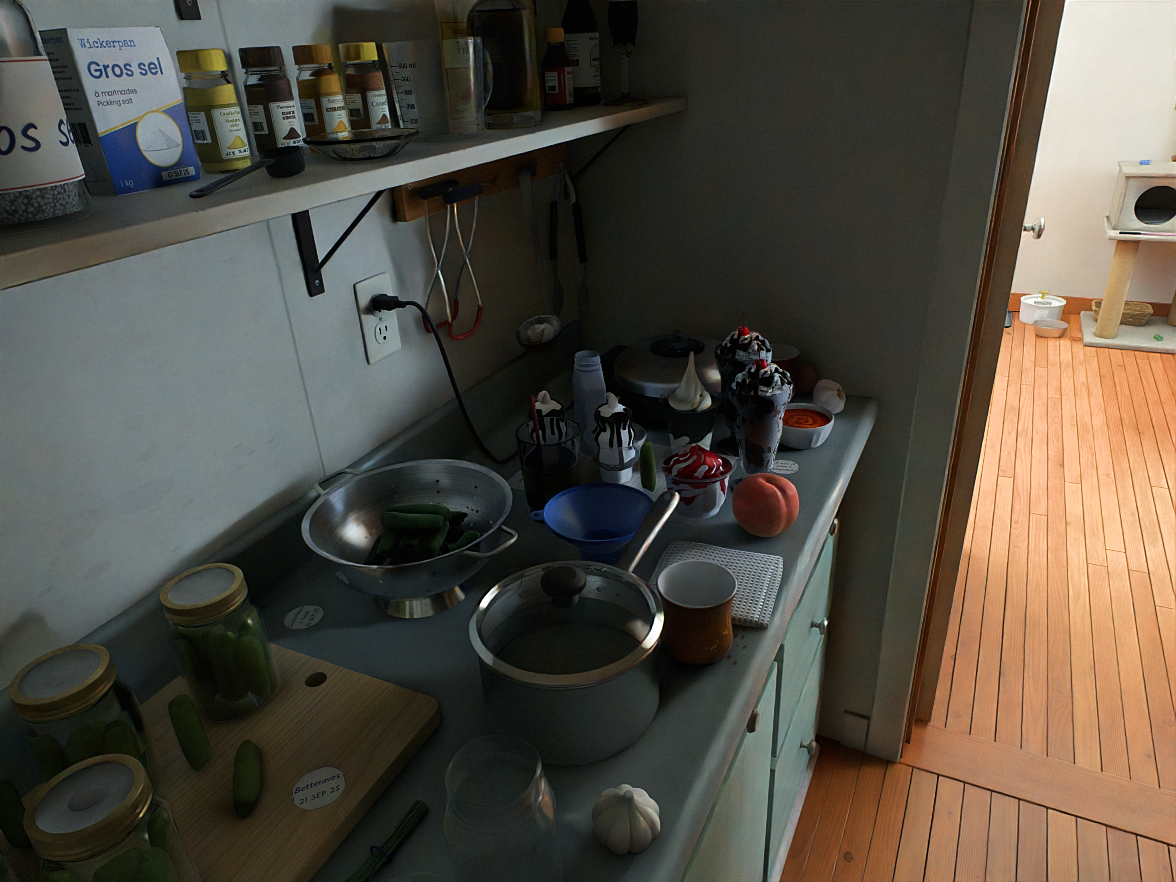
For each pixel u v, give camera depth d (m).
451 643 0.894
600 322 1.628
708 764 0.728
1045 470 2.846
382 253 1.098
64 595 0.778
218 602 0.726
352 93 0.895
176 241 0.566
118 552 0.821
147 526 0.846
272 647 0.872
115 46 0.635
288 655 0.859
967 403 1.425
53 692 0.633
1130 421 3.150
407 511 0.945
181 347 0.847
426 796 0.713
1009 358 3.794
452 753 0.754
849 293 1.385
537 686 0.685
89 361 0.763
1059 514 2.591
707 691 0.809
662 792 0.704
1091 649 2.035
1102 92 3.852
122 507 0.817
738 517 1.037
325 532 0.958
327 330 1.030
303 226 0.961
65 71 0.620
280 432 0.987
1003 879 1.505
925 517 1.480
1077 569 2.331
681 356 1.343
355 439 1.110
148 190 0.680
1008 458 2.936
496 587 0.800
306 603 0.973
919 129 1.234
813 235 1.371
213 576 0.764
